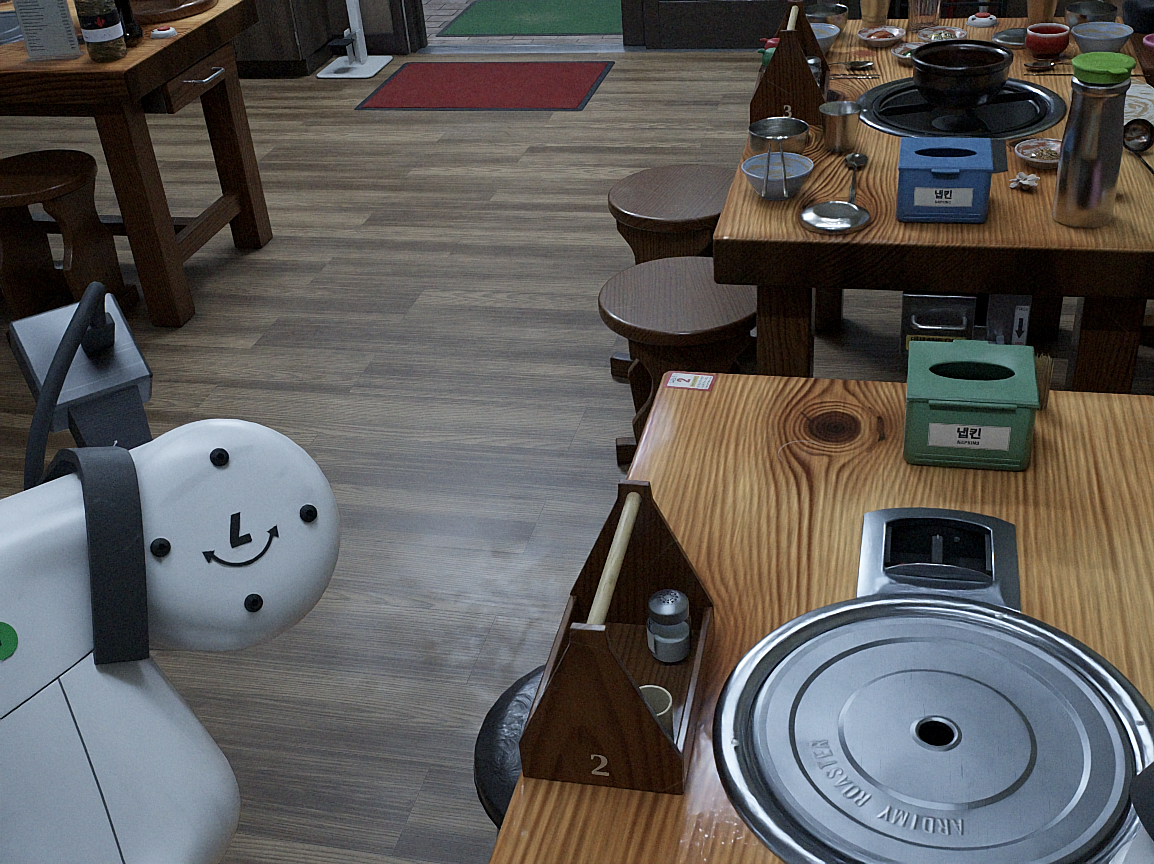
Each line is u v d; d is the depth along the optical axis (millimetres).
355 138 4713
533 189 4170
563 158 4383
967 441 1426
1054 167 2146
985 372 1511
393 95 5092
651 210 2838
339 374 3236
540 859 1041
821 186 2157
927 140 2042
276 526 410
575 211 3993
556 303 3475
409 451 2912
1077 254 1905
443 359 3261
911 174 1965
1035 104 2426
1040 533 1342
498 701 1602
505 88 5059
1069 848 1005
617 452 2789
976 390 1410
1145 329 3042
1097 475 1419
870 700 1153
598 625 1010
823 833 1034
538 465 2825
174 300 3481
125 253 3982
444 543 2613
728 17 5216
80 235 3398
